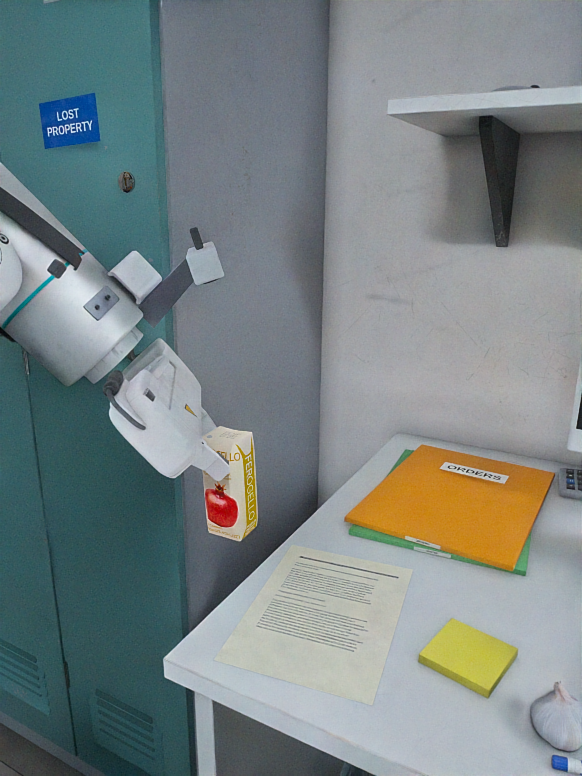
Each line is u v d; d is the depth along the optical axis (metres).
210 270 0.486
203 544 0.993
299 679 0.597
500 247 1.064
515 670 0.610
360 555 0.810
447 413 1.191
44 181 0.870
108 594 1.052
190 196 0.830
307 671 0.607
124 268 0.515
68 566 1.088
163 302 0.521
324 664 0.616
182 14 0.761
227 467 0.544
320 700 0.572
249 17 0.887
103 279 0.502
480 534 0.833
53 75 0.812
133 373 0.578
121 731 1.141
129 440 0.465
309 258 1.175
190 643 0.645
